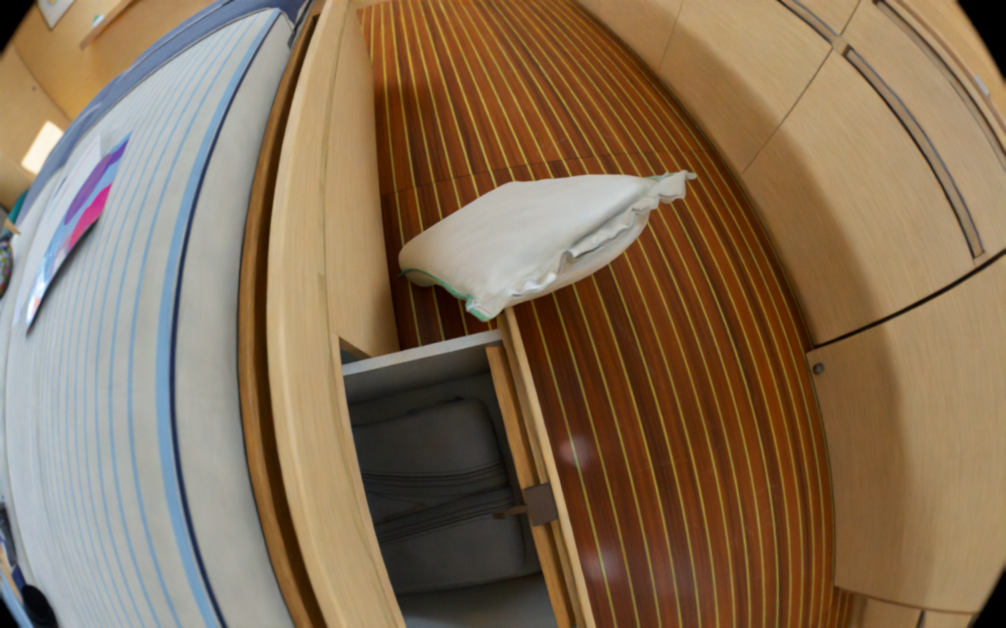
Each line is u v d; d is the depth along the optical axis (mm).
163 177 202
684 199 852
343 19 572
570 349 730
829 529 556
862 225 450
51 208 224
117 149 231
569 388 705
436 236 611
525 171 873
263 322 282
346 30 593
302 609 187
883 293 428
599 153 897
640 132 931
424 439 485
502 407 378
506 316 407
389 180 871
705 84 786
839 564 490
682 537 599
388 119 953
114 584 91
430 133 925
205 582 126
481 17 1190
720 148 900
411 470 475
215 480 179
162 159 209
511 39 1110
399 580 446
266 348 278
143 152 217
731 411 680
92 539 100
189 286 199
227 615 125
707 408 685
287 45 383
